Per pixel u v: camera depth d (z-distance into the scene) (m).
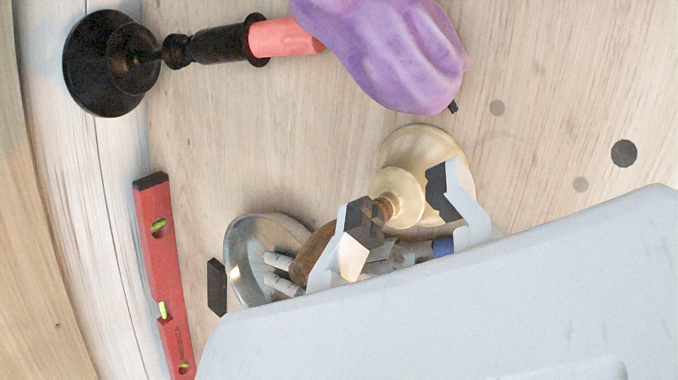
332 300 0.137
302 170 0.384
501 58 0.247
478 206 0.125
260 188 0.428
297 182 0.392
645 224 0.076
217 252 0.520
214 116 0.439
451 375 0.092
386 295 0.122
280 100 0.374
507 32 0.240
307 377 0.125
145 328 0.650
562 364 0.075
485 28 0.247
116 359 0.606
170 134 0.506
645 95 0.198
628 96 0.205
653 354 0.061
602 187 0.230
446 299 0.106
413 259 0.323
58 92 0.413
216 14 0.391
